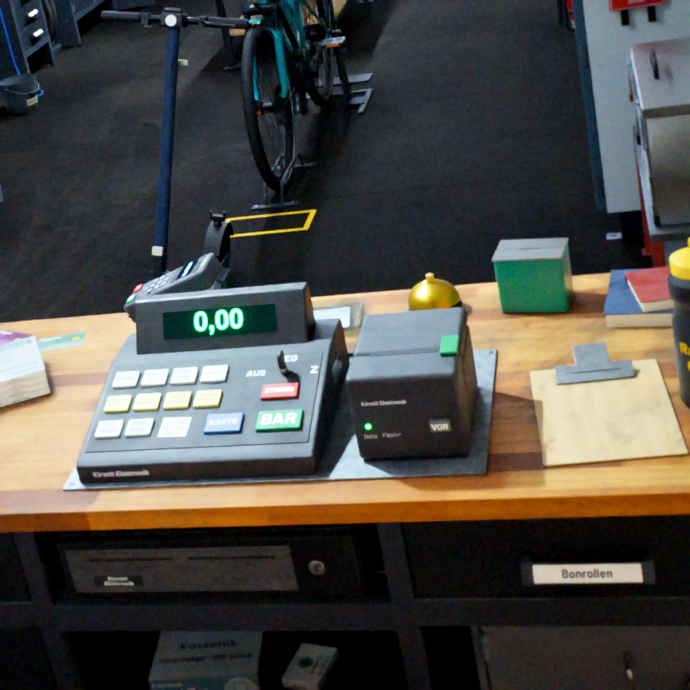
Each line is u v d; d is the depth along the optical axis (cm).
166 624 178.8
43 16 898.8
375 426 166.1
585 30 426.8
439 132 595.2
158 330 193.7
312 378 179.0
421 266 459.2
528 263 195.8
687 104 328.9
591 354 178.3
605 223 460.9
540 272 195.6
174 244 530.9
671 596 157.5
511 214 486.5
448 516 158.2
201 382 184.3
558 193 496.3
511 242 202.3
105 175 640.8
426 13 823.9
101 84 827.5
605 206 442.9
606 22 421.1
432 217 500.1
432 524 162.4
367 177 558.3
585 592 160.2
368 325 177.9
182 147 658.4
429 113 625.4
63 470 183.5
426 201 517.3
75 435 192.5
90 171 652.6
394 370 164.4
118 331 224.6
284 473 169.2
